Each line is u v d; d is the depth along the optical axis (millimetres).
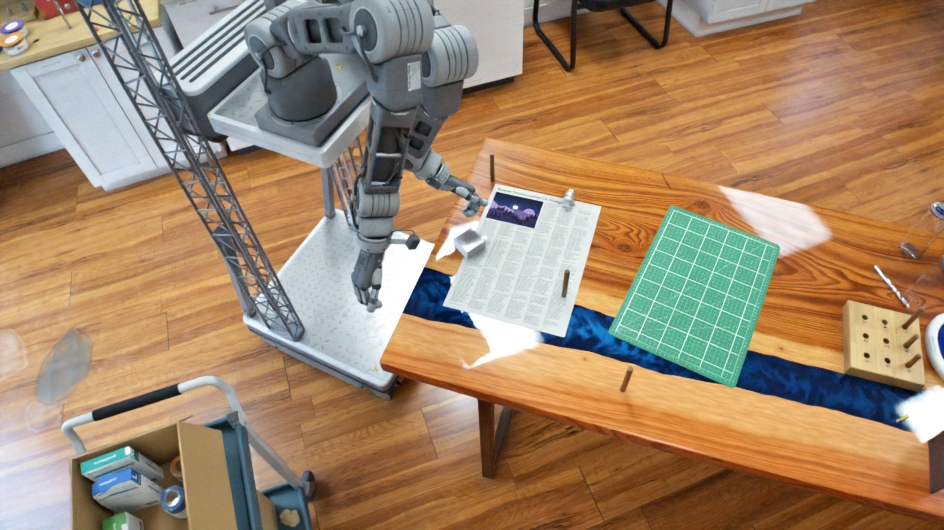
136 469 1209
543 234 1534
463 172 2757
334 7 903
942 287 1386
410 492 1905
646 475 1903
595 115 2962
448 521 1846
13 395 2157
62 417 2098
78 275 2494
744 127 2874
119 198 2763
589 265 1471
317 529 1844
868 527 1759
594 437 1988
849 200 2568
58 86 2272
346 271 2217
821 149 2767
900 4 3549
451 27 1071
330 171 2090
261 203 2696
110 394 2149
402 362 1333
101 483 1132
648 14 3505
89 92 2341
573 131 2896
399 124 938
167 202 2730
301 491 1733
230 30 1393
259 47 1086
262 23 1059
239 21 1416
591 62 3229
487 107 3030
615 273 1453
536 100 3048
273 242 2555
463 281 1457
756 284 1413
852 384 1250
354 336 2049
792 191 2611
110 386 2169
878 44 3282
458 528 1832
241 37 1371
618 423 1227
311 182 2762
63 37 2179
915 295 1376
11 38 2111
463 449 1983
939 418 1190
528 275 1460
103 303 2399
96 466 1150
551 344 1345
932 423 1185
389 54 846
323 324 2083
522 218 1569
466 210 1494
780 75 3117
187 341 2275
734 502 1835
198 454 1193
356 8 843
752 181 2656
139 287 2441
